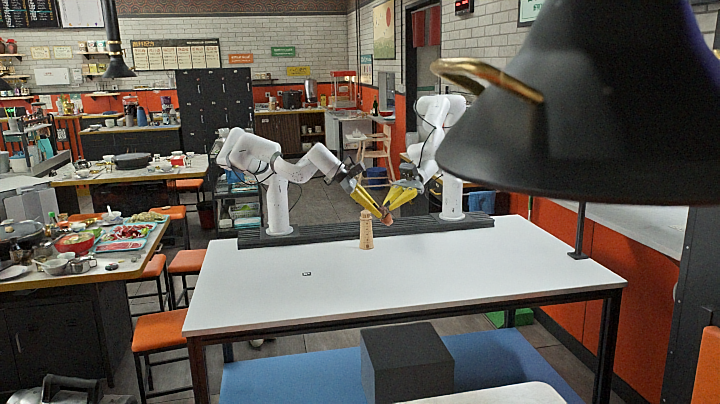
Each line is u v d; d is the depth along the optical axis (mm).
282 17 8834
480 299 1750
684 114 351
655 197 332
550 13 426
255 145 1896
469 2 3822
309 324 1672
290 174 1833
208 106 6494
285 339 3142
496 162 391
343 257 2141
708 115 352
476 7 3800
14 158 4284
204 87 6426
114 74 4430
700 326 1528
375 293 1805
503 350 2543
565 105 378
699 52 384
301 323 1654
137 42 8468
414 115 5861
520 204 3373
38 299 2525
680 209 2278
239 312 1697
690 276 1603
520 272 1942
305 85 8902
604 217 2200
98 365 2665
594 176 346
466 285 1846
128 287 3946
